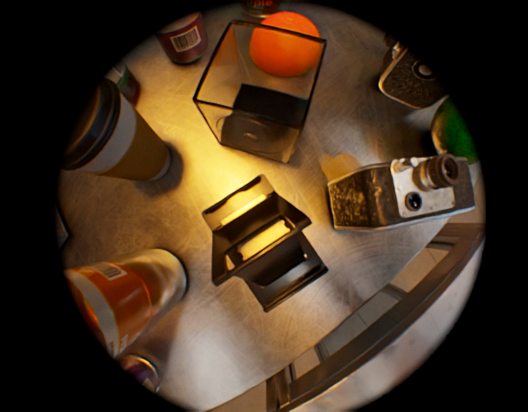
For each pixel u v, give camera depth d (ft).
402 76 0.538
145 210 0.613
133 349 0.587
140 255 0.484
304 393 0.710
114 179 0.614
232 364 0.596
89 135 0.280
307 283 0.589
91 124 0.275
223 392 0.589
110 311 0.277
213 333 0.600
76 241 0.599
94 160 0.322
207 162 0.626
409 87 0.568
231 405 3.243
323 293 0.616
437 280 0.777
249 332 0.604
